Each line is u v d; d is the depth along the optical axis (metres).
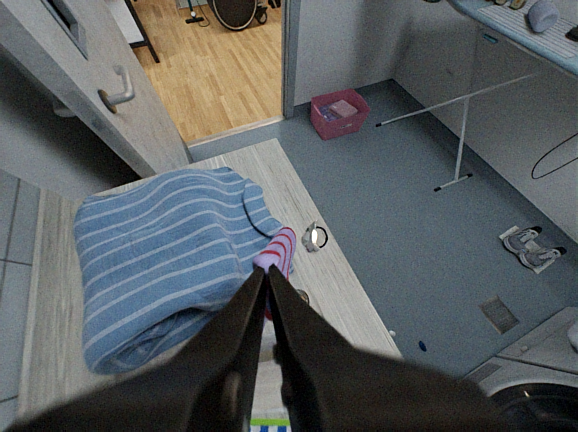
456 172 1.570
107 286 0.311
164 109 1.337
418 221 1.462
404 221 1.461
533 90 1.221
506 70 1.295
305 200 0.497
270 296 0.090
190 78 2.198
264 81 2.187
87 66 0.456
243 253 0.418
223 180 0.499
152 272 0.323
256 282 0.084
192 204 0.381
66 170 0.526
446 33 1.511
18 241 0.354
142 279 0.315
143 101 0.846
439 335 1.147
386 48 1.727
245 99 2.050
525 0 0.993
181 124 1.881
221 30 2.672
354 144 1.791
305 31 1.361
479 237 1.412
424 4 1.539
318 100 1.780
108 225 0.360
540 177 1.296
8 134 0.413
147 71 2.247
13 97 0.456
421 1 1.511
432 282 1.275
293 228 0.464
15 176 0.391
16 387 0.284
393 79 2.037
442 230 1.433
